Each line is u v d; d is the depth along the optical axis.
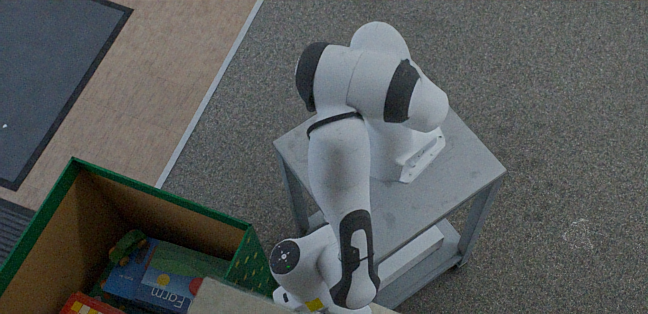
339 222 1.274
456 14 3.082
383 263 2.302
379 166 1.784
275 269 1.408
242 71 3.004
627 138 2.805
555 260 2.613
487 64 2.971
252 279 2.180
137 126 2.909
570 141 2.809
